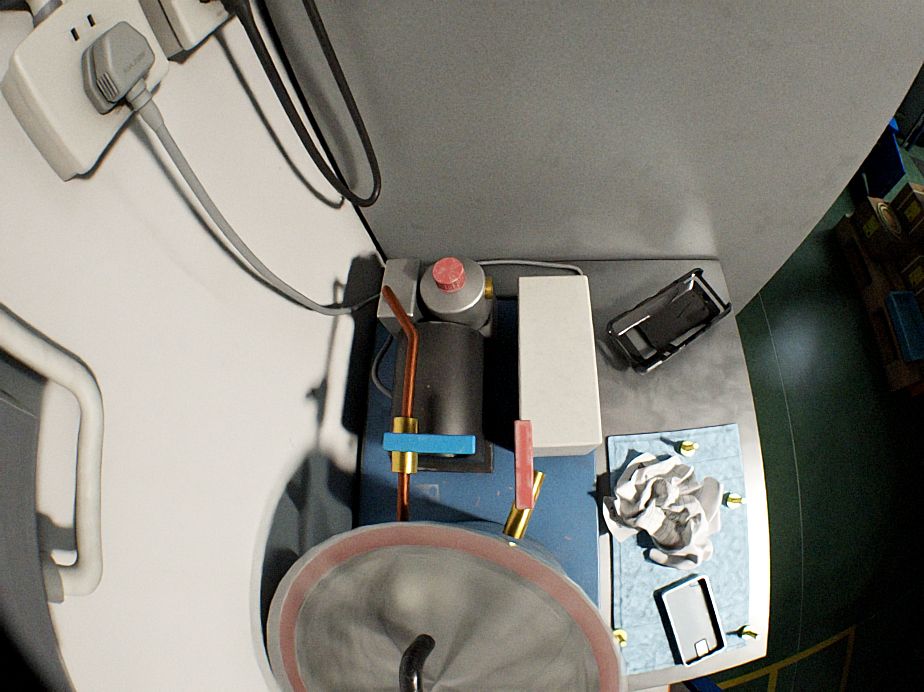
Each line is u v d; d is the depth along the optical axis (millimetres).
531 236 547
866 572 914
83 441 89
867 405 1279
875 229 1424
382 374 505
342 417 438
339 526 384
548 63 308
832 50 244
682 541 368
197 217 208
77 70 60
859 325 1467
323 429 387
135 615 83
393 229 522
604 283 575
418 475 442
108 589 74
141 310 157
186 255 199
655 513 391
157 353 169
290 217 337
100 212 118
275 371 309
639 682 308
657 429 471
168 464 163
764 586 354
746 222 508
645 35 276
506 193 467
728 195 459
